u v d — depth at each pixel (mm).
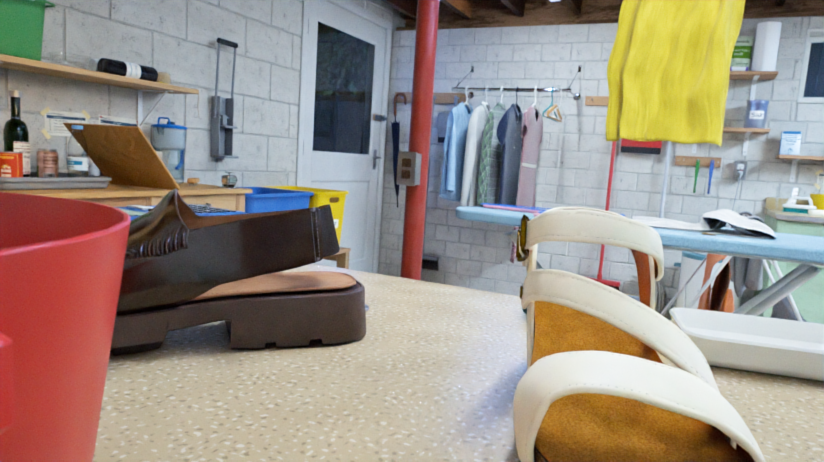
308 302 393
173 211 362
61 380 120
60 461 127
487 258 4343
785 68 3460
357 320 413
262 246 378
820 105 3405
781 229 3085
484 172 3701
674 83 1717
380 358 384
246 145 3176
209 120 2914
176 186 2166
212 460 246
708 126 1642
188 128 2805
